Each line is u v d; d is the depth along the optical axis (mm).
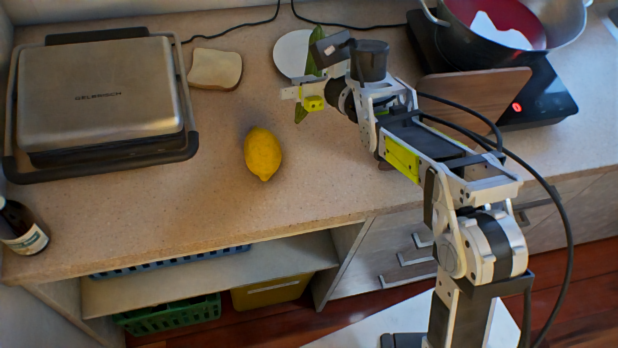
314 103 809
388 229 1093
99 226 836
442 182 511
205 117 976
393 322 829
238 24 1119
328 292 1479
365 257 1245
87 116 817
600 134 1071
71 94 836
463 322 581
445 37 999
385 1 1217
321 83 820
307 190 917
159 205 868
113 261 822
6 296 799
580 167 1018
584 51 1204
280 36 1115
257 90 1027
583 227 1569
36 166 844
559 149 1036
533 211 1259
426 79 718
